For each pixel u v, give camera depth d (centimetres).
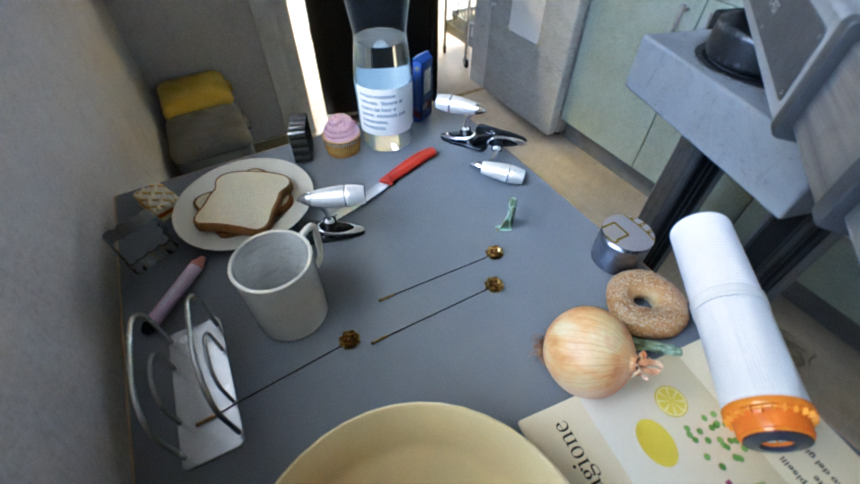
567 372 35.1
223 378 40.1
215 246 50.2
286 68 169.5
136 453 35.7
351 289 47.9
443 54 267.0
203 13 143.0
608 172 182.9
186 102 135.1
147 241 53.0
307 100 190.6
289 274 46.3
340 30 176.5
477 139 62.1
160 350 42.5
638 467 34.6
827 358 121.6
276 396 39.3
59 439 30.5
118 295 51.8
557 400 39.1
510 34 191.1
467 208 57.4
